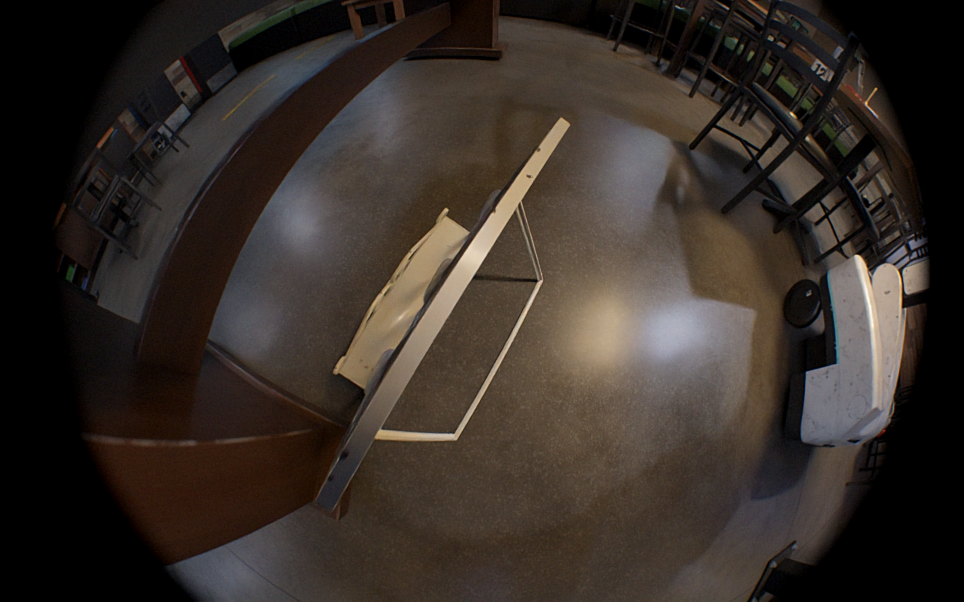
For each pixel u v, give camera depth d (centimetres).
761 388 43.8
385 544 31.7
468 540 33.6
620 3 118.7
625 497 36.8
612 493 37.5
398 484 38.6
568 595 25.3
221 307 51.5
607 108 91.9
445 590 26.7
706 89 138.0
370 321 44.6
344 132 81.6
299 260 58.4
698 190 73.5
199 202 22.9
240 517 12.4
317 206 65.9
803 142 30.6
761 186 82.3
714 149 89.0
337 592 21.9
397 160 73.1
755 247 64.5
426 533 33.9
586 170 72.6
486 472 40.6
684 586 19.7
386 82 100.2
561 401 46.6
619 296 55.9
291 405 37.1
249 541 22.9
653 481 37.7
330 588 22.1
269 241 60.9
